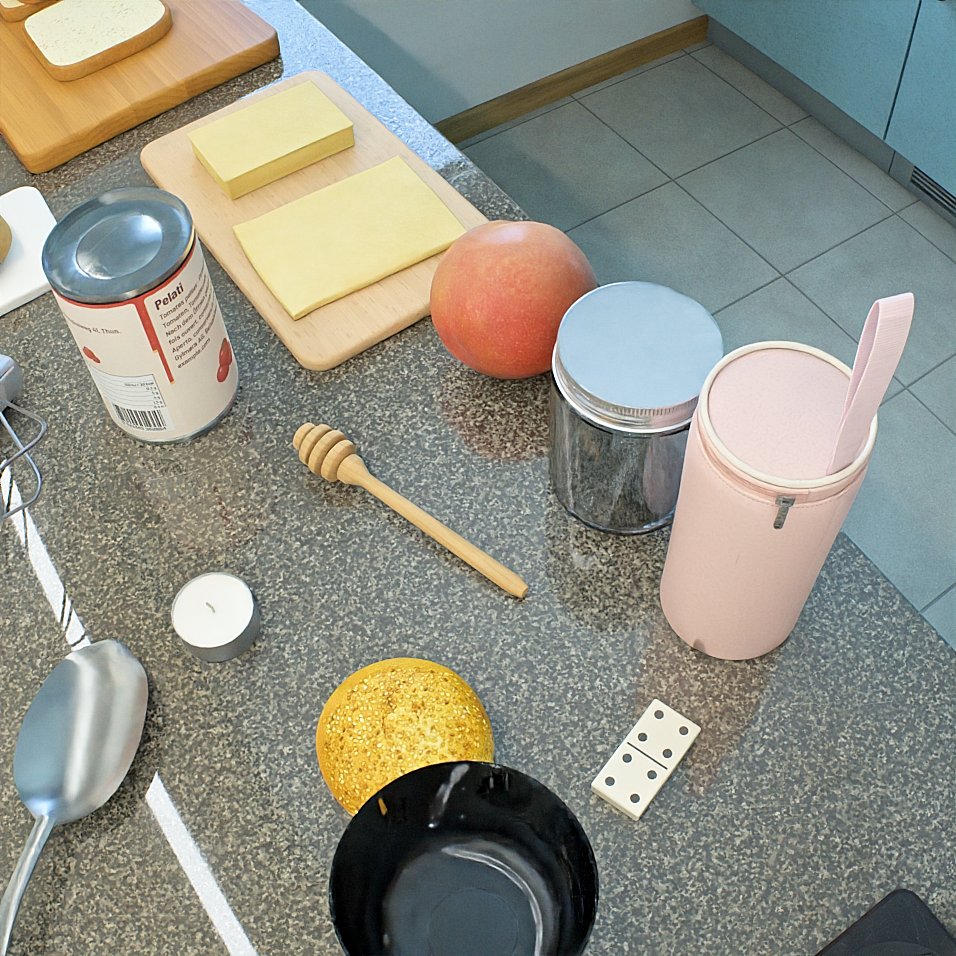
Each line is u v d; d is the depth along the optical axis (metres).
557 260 0.522
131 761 0.445
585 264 0.537
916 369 1.745
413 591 0.504
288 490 0.538
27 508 0.536
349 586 0.507
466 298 0.523
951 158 1.791
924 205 1.970
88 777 0.451
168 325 0.493
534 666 0.481
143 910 0.422
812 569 0.423
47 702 0.466
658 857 0.431
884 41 1.784
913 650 0.478
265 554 0.518
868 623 0.486
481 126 2.096
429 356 0.583
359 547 0.518
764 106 2.143
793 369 0.393
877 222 1.946
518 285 0.515
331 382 0.575
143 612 0.501
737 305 1.832
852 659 0.477
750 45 2.169
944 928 0.399
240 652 0.486
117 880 0.429
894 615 0.488
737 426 0.379
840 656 0.478
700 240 1.923
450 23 1.882
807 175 2.020
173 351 0.506
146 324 0.485
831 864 0.425
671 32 2.205
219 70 0.720
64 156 0.685
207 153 0.648
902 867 0.422
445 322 0.539
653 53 2.220
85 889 0.427
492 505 0.529
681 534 0.436
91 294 0.471
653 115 2.129
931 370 1.745
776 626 0.455
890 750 0.451
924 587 1.519
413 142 0.685
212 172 0.646
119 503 0.536
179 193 0.651
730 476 0.376
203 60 0.719
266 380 0.578
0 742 0.465
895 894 0.407
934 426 1.679
